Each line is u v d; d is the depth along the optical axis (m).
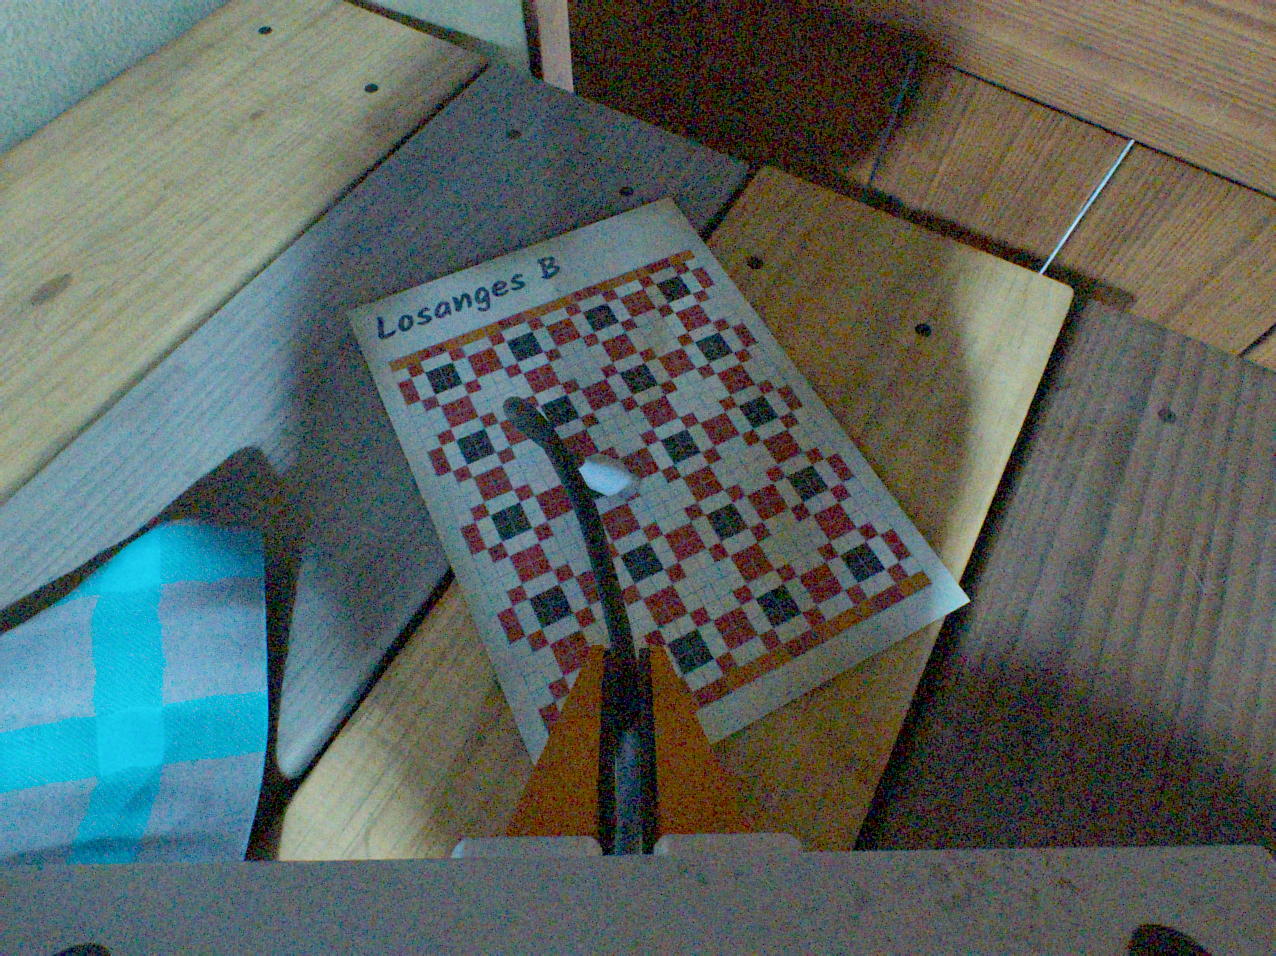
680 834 0.092
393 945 0.060
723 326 0.297
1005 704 0.230
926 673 0.249
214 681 0.216
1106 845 0.212
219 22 0.390
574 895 0.064
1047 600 0.246
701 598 0.243
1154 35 0.395
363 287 0.306
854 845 0.228
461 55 0.380
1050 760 0.222
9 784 0.202
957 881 0.066
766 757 0.222
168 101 0.359
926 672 0.249
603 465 0.239
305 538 0.253
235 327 0.295
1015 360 0.293
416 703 0.227
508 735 0.223
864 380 0.287
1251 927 0.062
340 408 0.278
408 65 0.375
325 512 0.257
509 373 0.285
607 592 0.127
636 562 0.249
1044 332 0.300
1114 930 0.062
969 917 0.063
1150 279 0.506
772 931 0.061
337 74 0.371
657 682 0.124
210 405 0.277
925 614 0.242
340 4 0.399
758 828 0.212
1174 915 0.063
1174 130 0.421
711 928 0.062
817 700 0.230
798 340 0.296
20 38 0.342
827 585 0.246
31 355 0.287
